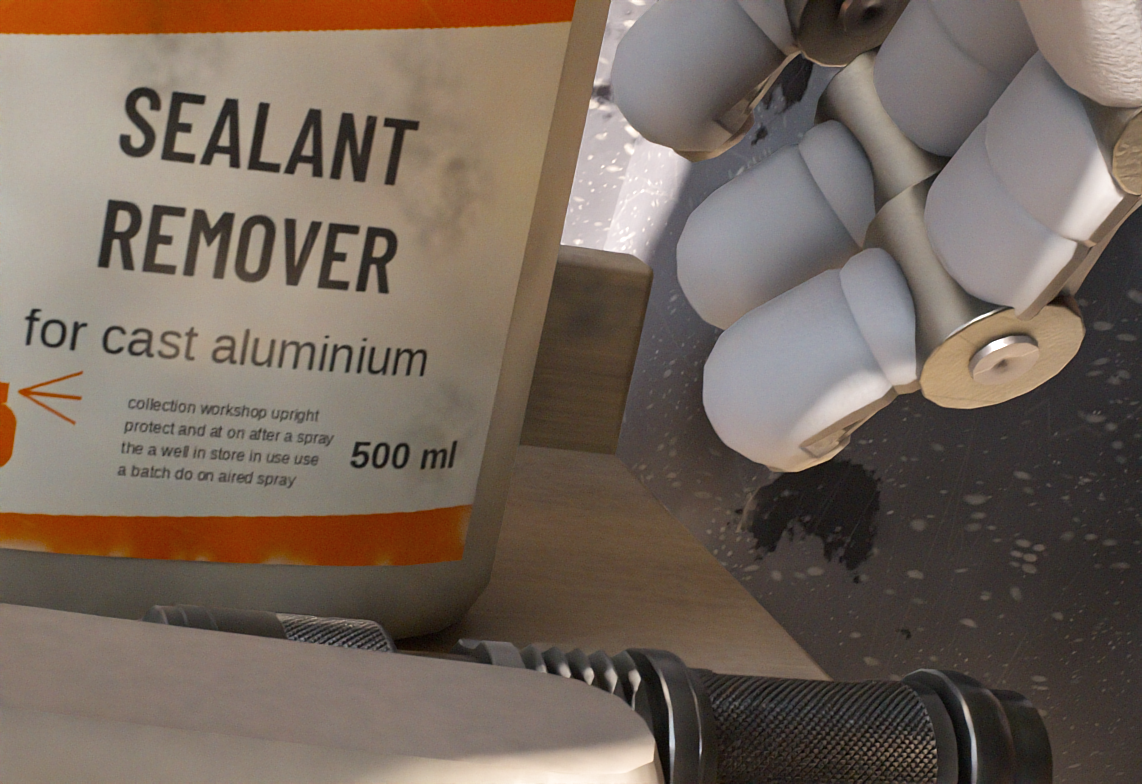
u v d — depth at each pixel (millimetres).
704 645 330
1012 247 143
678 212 454
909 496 453
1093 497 465
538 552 356
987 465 454
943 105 156
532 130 286
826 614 463
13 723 160
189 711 166
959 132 157
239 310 273
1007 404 448
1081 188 138
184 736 163
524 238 291
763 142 427
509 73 280
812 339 152
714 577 362
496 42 278
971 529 461
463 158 281
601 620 332
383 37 270
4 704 160
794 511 448
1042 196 140
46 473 270
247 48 263
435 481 294
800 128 416
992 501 459
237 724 166
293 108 268
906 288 150
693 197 449
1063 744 498
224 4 261
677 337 453
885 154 161
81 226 263
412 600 299
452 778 168
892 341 150
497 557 350
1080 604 479
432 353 287
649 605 343
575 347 413
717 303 167
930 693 260
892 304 150
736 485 443
